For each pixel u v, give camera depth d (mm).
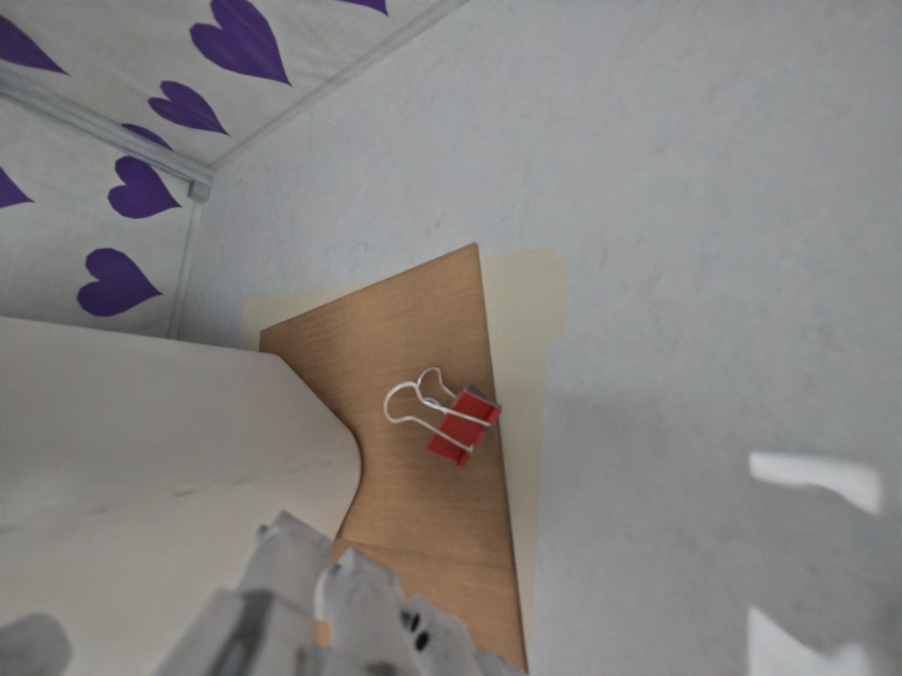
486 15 199
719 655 102
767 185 113
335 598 72
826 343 100
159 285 398
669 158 131
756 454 105
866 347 95
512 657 132
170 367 176
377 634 55
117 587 108
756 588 100
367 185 240
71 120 327
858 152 102
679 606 109
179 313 414
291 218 295
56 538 94
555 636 128
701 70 130
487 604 140
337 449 180
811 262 104
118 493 107
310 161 292
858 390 95
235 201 373
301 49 252
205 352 207
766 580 99
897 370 91
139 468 114
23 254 316
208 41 252
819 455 97
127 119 346
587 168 150
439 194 198
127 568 107
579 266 145
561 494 135
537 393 146
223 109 319
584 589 125
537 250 157
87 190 349
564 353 143
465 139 194
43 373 133
